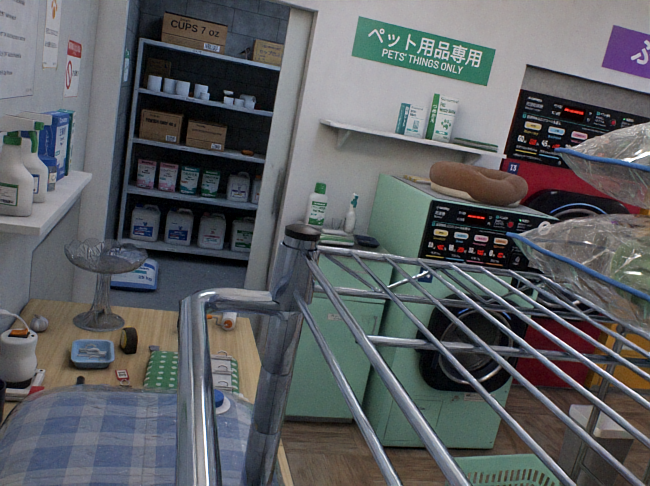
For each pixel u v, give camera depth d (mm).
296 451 2665
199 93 4784
